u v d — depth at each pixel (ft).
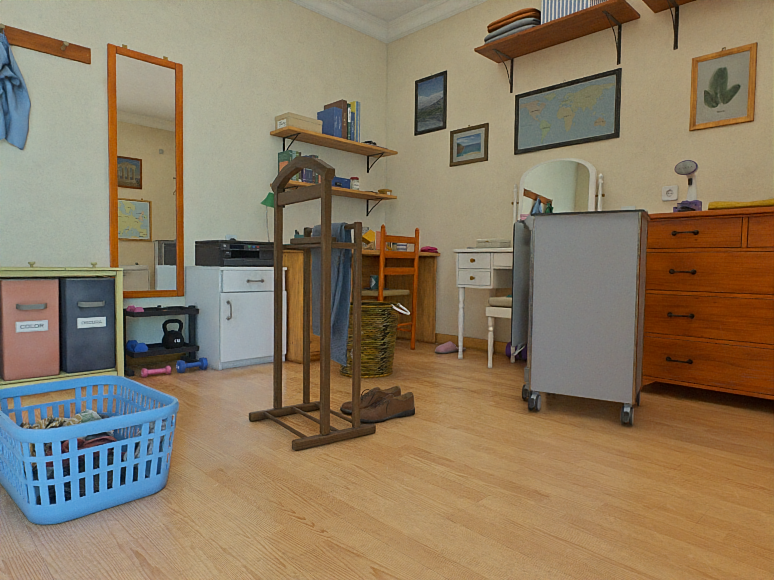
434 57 13.749
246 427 6.552
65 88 9.387
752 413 7.487
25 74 8.958
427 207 14.053
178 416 6.984
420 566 3.573
